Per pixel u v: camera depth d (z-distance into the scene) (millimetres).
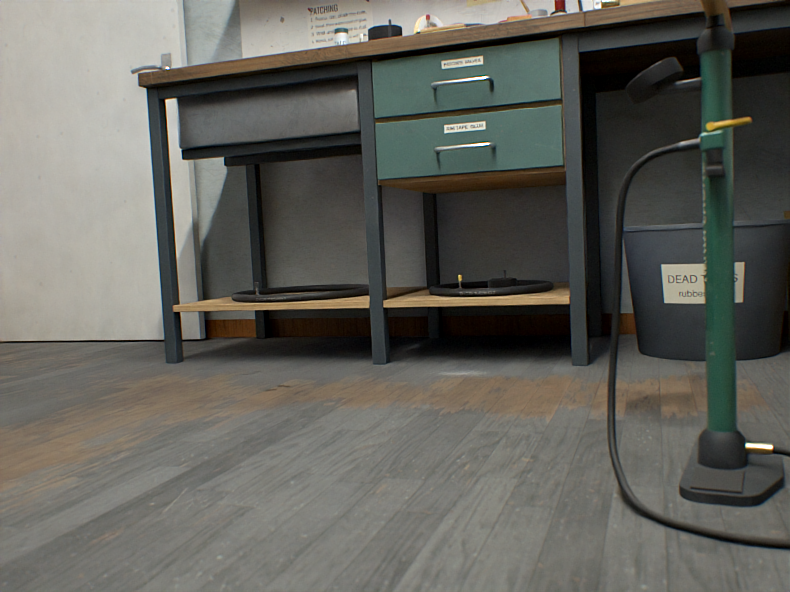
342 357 2309
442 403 1590
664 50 2136
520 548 832
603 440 1247
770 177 2350
